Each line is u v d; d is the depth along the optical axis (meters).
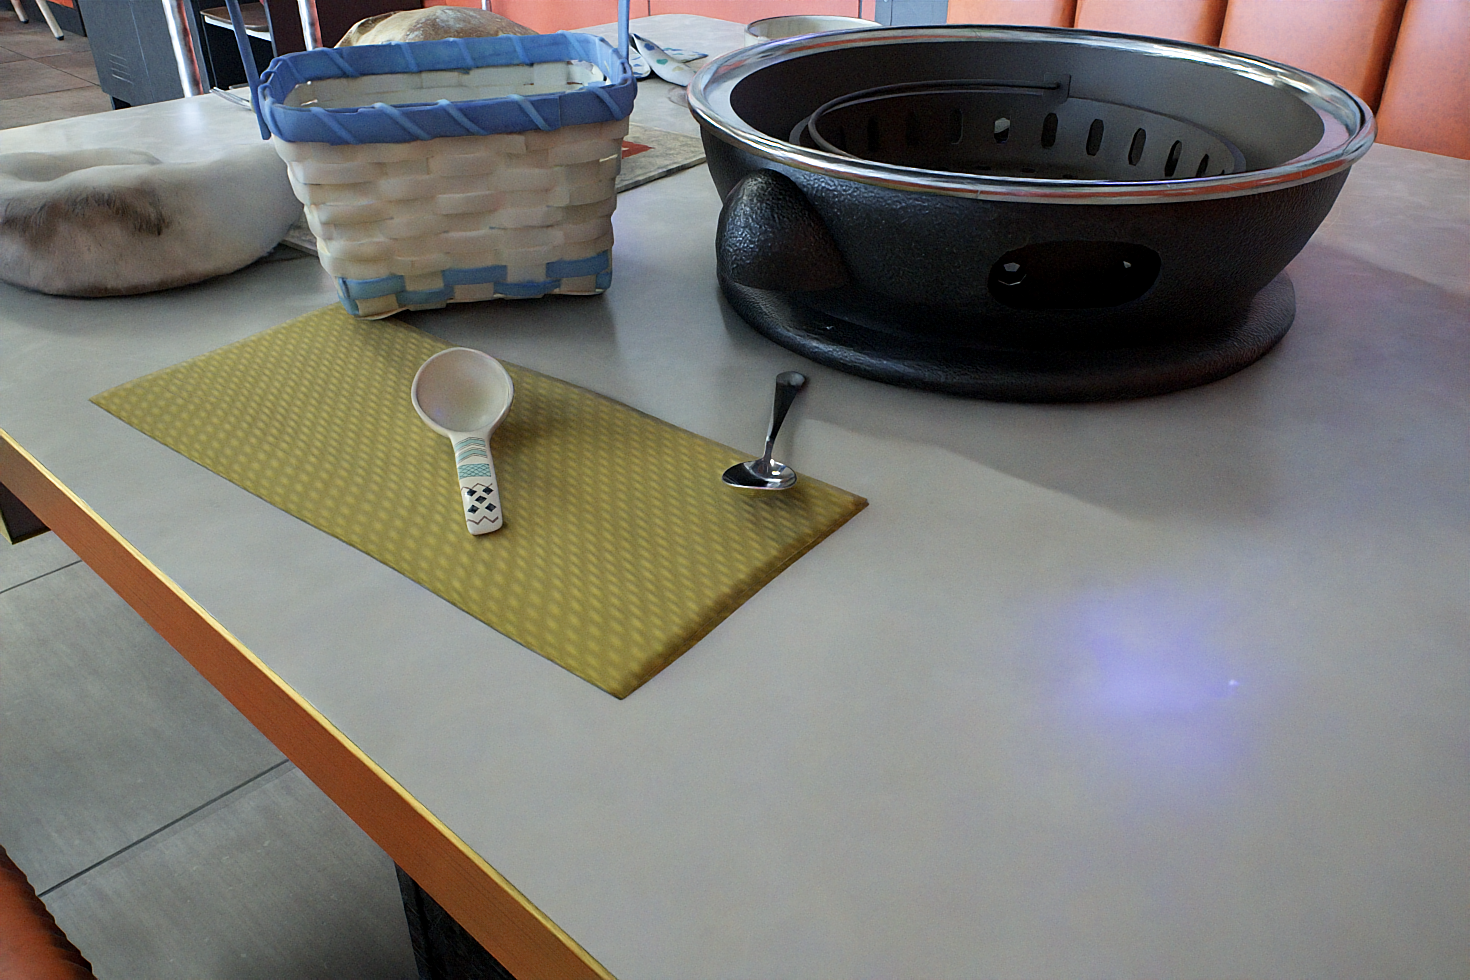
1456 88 1.299
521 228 0.616
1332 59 1.373
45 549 1.800
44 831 1.333
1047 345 0.566
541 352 0.611
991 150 0.763
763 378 0.587
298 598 0.433
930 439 0.536
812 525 0.472
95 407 0.557
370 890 1.267
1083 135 0.742
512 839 0.338
